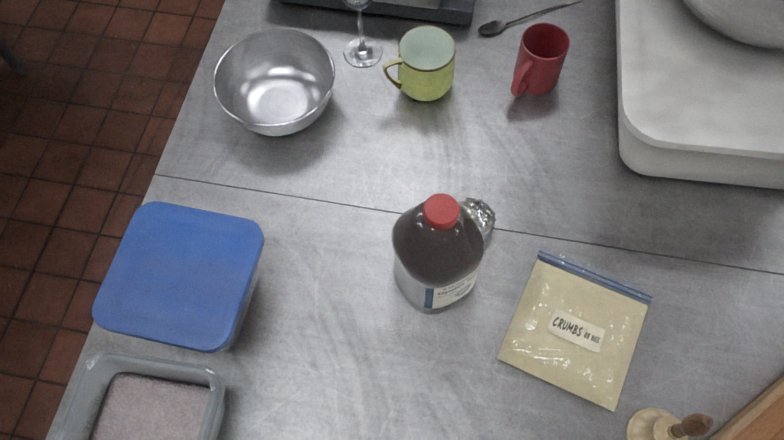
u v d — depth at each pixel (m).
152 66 2.319
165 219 0.884
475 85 1.124
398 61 1.021
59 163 2.141
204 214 0.881
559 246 0.983
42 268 1.971
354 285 0.961
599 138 1.069
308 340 0.925
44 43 2.378
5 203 2.077
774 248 0.974
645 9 0.959
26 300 1.926
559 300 0.910
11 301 1.925
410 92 1.073
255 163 1.061
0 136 2.195
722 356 0.902
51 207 2.067
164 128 2.196
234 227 0.873
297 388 0.894
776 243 0.978
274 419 0.876
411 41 1.075
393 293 0.954
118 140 2.178
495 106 1.103
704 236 0.986
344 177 1.045
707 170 0.968
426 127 1.086
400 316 0.938
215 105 1.115
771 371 0.892
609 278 0.958
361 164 1.056
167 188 1.042
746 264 0.964
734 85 0.893
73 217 2.049
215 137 1.085
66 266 1.973
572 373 0.867
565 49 1.058
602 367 0.864
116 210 2.057
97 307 0.824
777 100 0.880
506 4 1.207
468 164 1.052
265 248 0.991
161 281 0.843
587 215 1.006
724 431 0.818
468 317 0.935
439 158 1.058
